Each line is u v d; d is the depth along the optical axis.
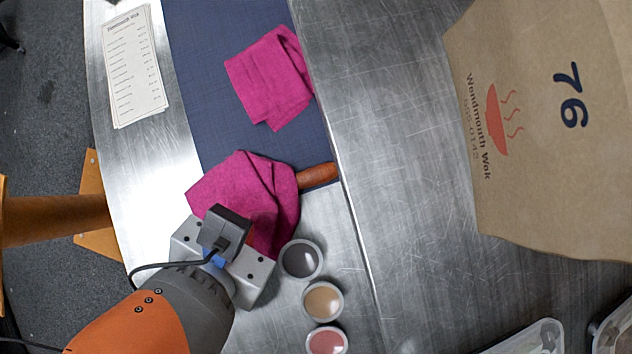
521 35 0.204
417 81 0.342
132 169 0.556
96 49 0.567
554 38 0.174
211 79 0.560
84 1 0.573
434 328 0.330
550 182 0.201
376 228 0.335
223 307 0.330
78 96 1.437
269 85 0.540
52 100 1.438
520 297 0.330
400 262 0.334
